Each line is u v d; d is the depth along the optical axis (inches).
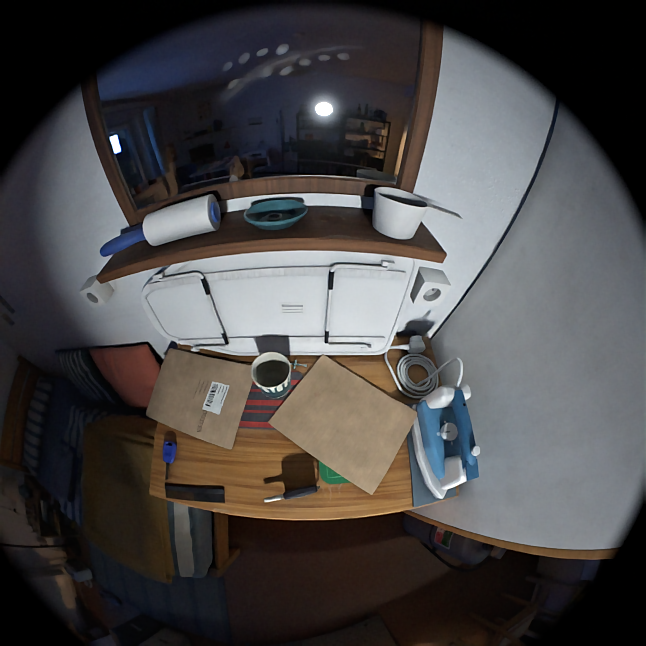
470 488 13.54
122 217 8.71
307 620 24.69
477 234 10.60
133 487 20.82
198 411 17.74
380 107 4.59
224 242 8.42
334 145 6.83
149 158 5.70
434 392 14.41
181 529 20.48
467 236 10.99
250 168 7.83
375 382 19.53
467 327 16.18
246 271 13.16
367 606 26.49
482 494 11.80
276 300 15.41
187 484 14.69
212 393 18.63
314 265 13.17
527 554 23.43
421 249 8.46
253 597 28.00
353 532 37.49
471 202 8.58
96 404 31.73
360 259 12.74
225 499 14.38
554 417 6.71
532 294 8.43
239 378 19.40
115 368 23.21
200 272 13.08
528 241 7.61
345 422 17.49
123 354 22.34
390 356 20.88
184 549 18.91
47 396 29.09
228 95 3.82
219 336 18.27
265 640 19.83
